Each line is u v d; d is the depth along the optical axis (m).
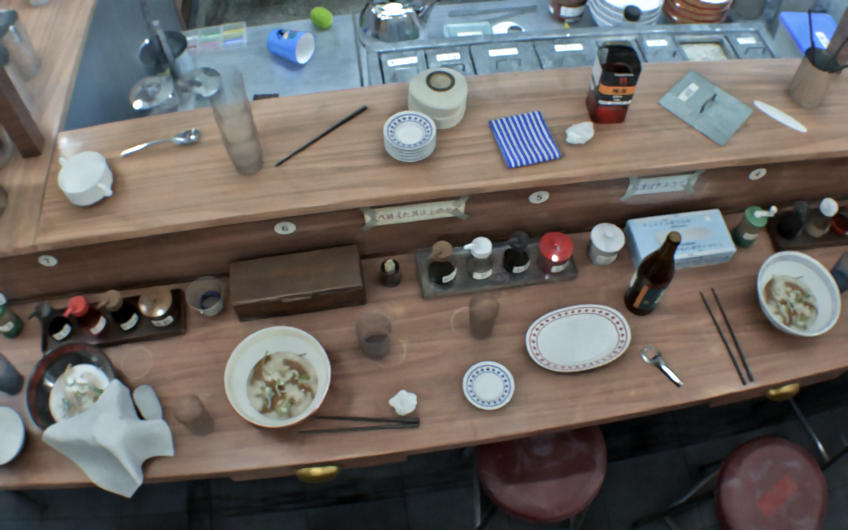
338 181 1.308
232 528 1.952
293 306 1.386
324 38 1.887
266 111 1.403
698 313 1.425
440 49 1.635
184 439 1.272
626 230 1.506
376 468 2.062
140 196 1.288
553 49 1.642
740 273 1.478
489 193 1.358
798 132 1.400
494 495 1.505
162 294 1.353
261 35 1.896
